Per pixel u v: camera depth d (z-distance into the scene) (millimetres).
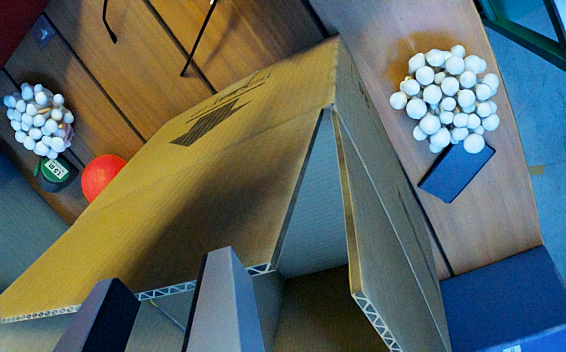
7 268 519
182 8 392
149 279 118
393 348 103
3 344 209
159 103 471
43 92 468
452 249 543
